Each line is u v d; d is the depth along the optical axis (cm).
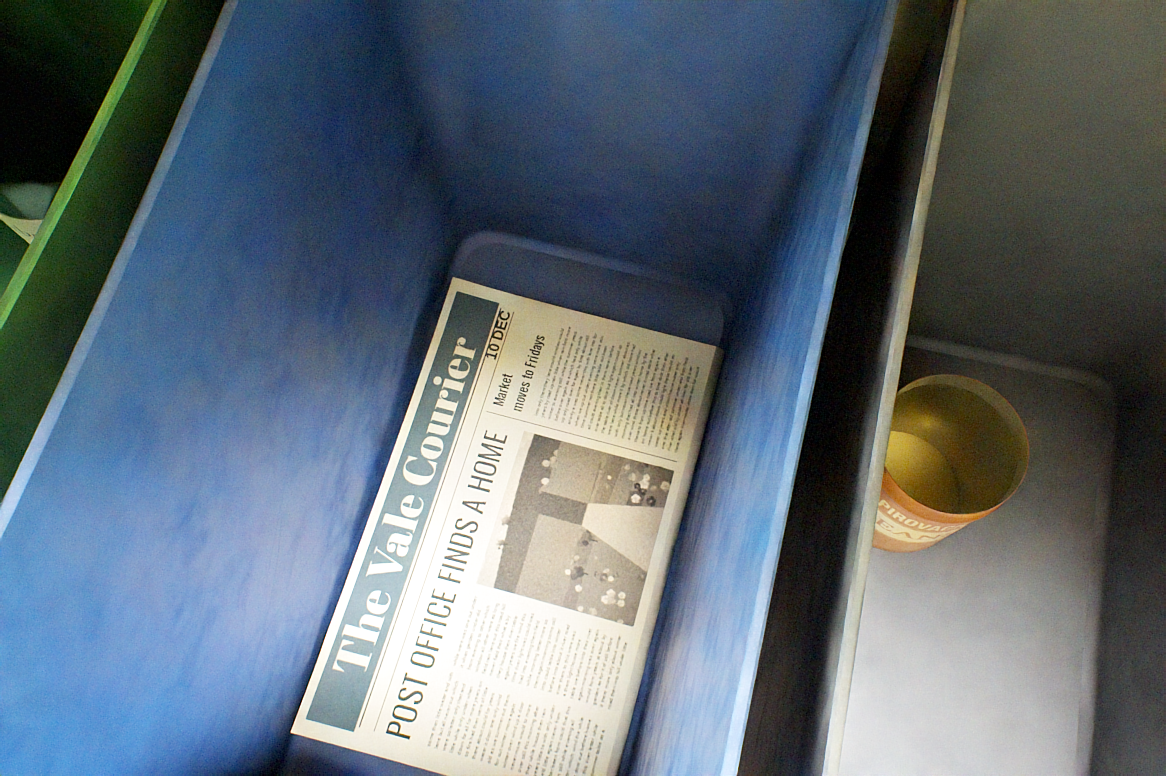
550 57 51.8
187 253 36.9
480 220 68.4
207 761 49.5
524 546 62.3
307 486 53.0
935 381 56.8
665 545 62.5
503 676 60.1
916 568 63.6
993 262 58.1
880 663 61.9
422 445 64.1
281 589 53.0
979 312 63.4
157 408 37.4
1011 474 56.3
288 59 41.0
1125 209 51.5
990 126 48.0
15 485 31.4
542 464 63.8
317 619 59.5
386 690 59.7
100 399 34.0
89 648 37.1
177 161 35.1
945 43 36.8
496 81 54.7
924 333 67.3
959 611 62.9
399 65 52.1
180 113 35.2
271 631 53.1
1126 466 63.8
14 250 65.1
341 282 51.1
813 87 48.2
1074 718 61.2
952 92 46.4
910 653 62.1
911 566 63.6
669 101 52.6
